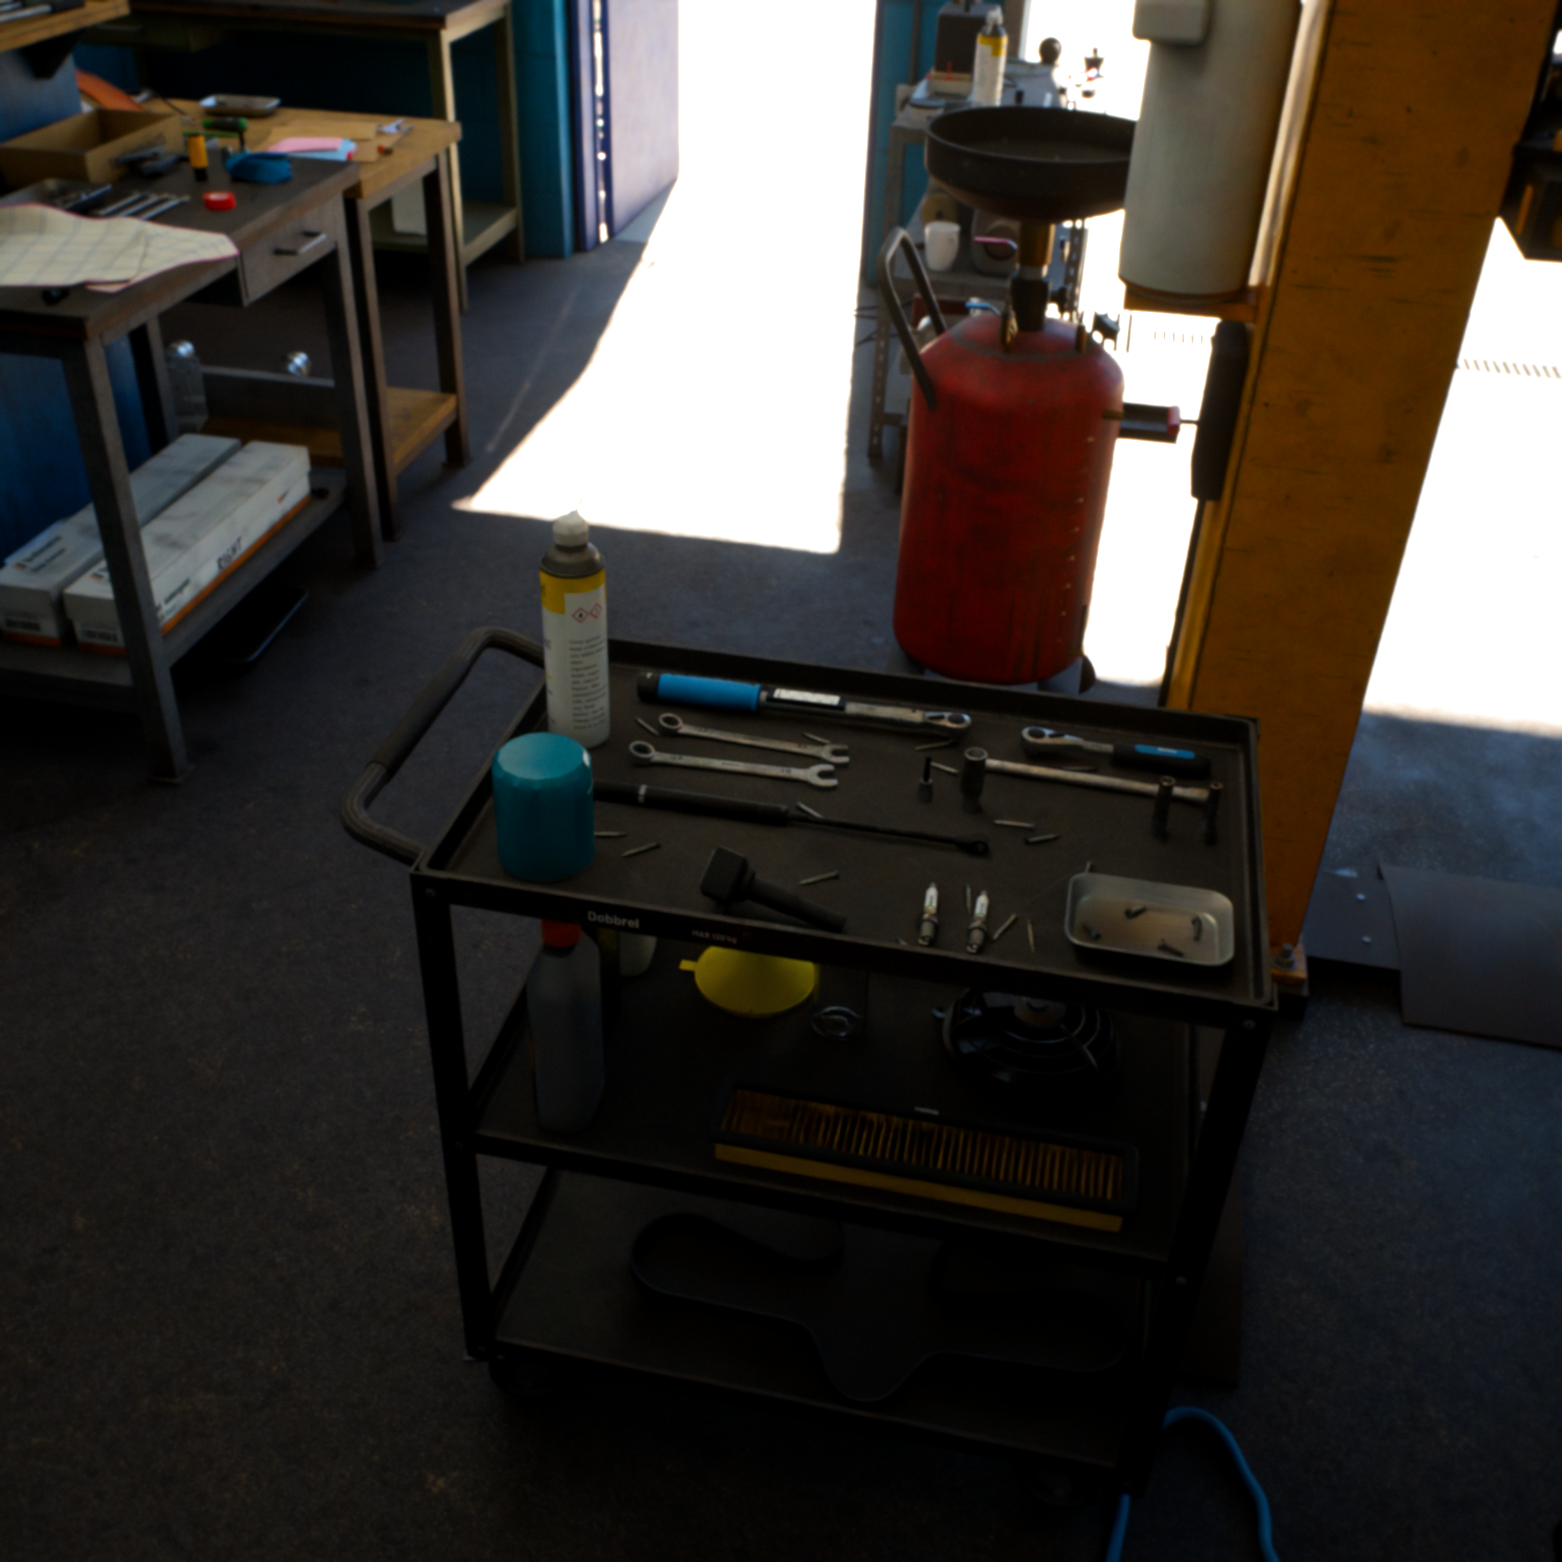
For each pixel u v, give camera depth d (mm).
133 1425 1963
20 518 3452
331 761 3162
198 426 4003
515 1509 1885
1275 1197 2301
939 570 2998
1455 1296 2166
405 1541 1849
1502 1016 2608
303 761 3160
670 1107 1767
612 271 5793
